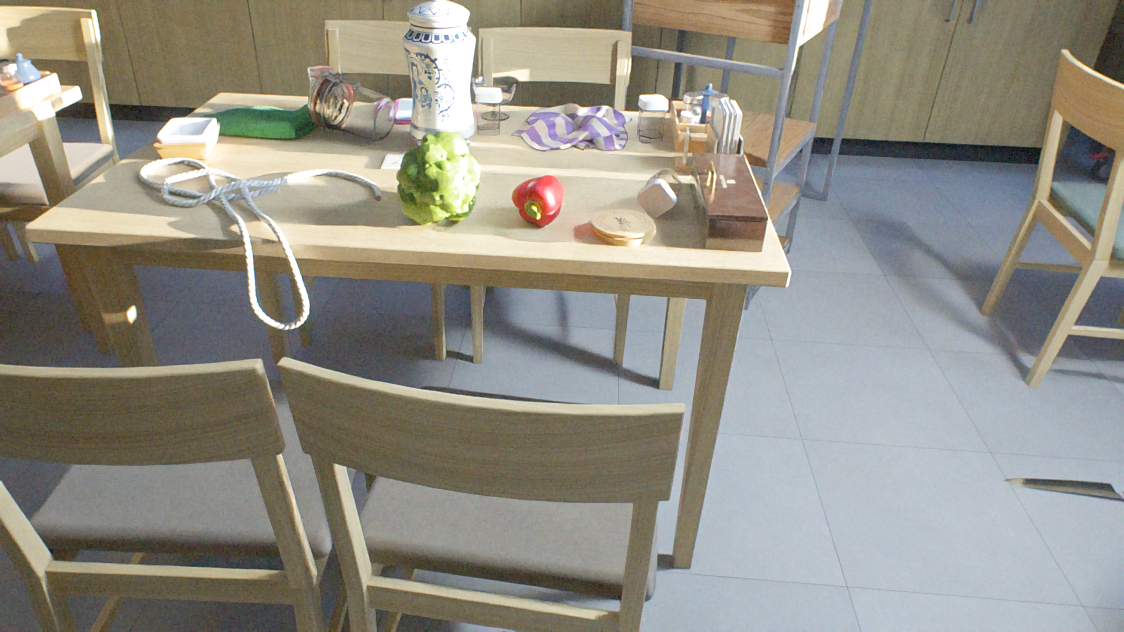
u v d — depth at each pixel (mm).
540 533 1116
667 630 1500
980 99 3452
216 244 1261
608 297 2552
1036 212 2297
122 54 3681
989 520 1756
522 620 1077
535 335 2355
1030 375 2183
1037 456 1940
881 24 3331
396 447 845
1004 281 2429
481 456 824
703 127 1662
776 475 1865
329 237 1263
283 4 3501
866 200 3261
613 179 1492
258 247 1257
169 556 1627
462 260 1237
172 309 2439
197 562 1616
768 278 1207
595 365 2230
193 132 1594
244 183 1371
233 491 1174
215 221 1305
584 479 834
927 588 1595
